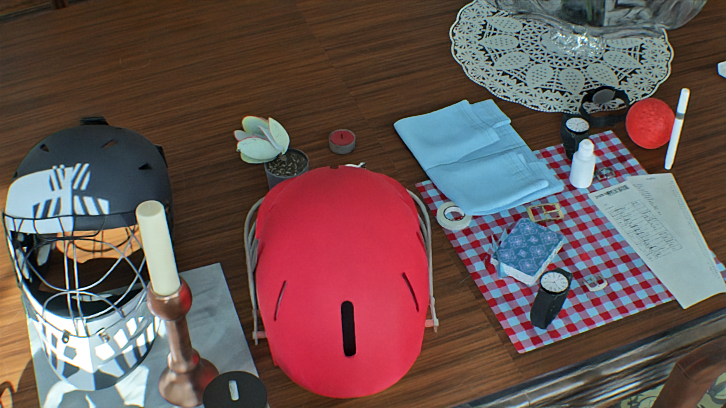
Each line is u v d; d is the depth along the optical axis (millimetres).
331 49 1696
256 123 1419
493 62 1672
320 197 1147
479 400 1199
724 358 985
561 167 1487
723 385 1581
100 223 1147
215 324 1273
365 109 1581
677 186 1460
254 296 1245
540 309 1237
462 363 1233
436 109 1582
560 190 1443
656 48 1708
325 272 1085
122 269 1339
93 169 1155
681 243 1376
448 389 1206
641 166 1491
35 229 1129
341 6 1790
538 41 1715
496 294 1312
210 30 1738
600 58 1686
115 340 1187
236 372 1145
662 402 1134
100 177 1153
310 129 1547
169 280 1058
